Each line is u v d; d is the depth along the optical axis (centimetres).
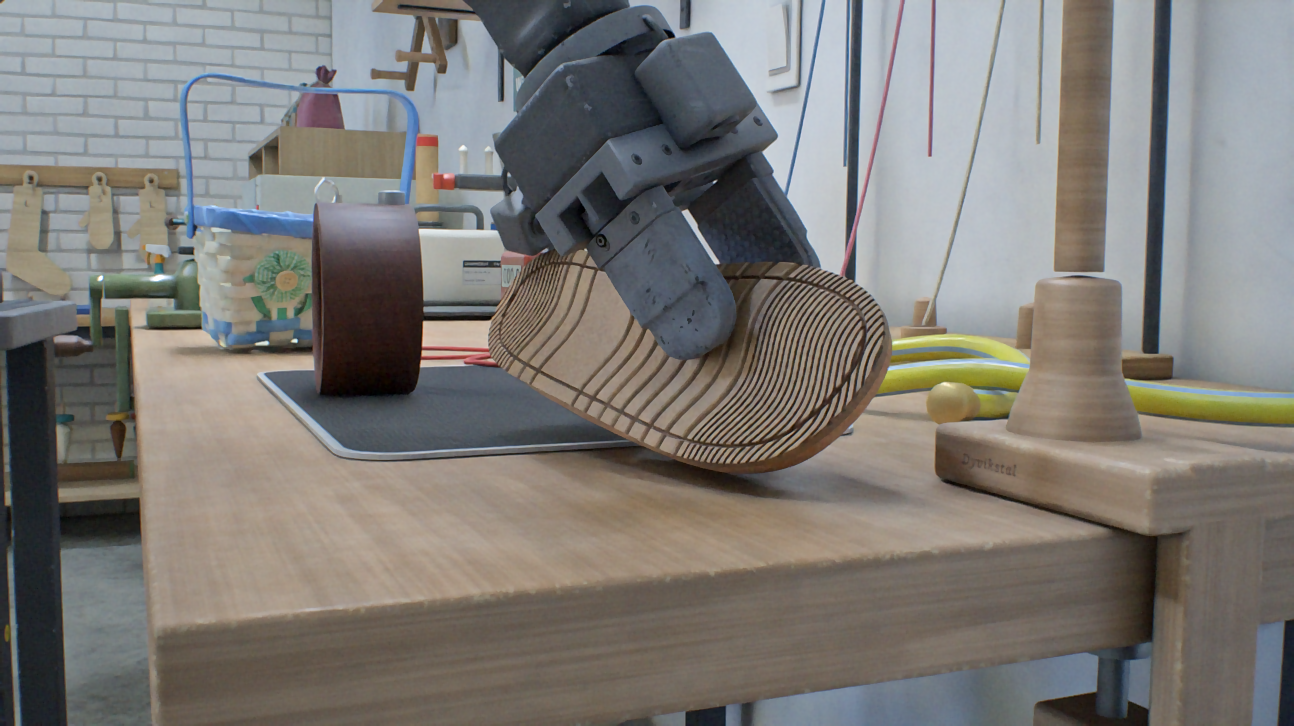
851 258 126.1
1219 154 87.7
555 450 53.7
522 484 46.1
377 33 375.8
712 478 47.8
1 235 420.7
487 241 169.3
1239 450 41.6
